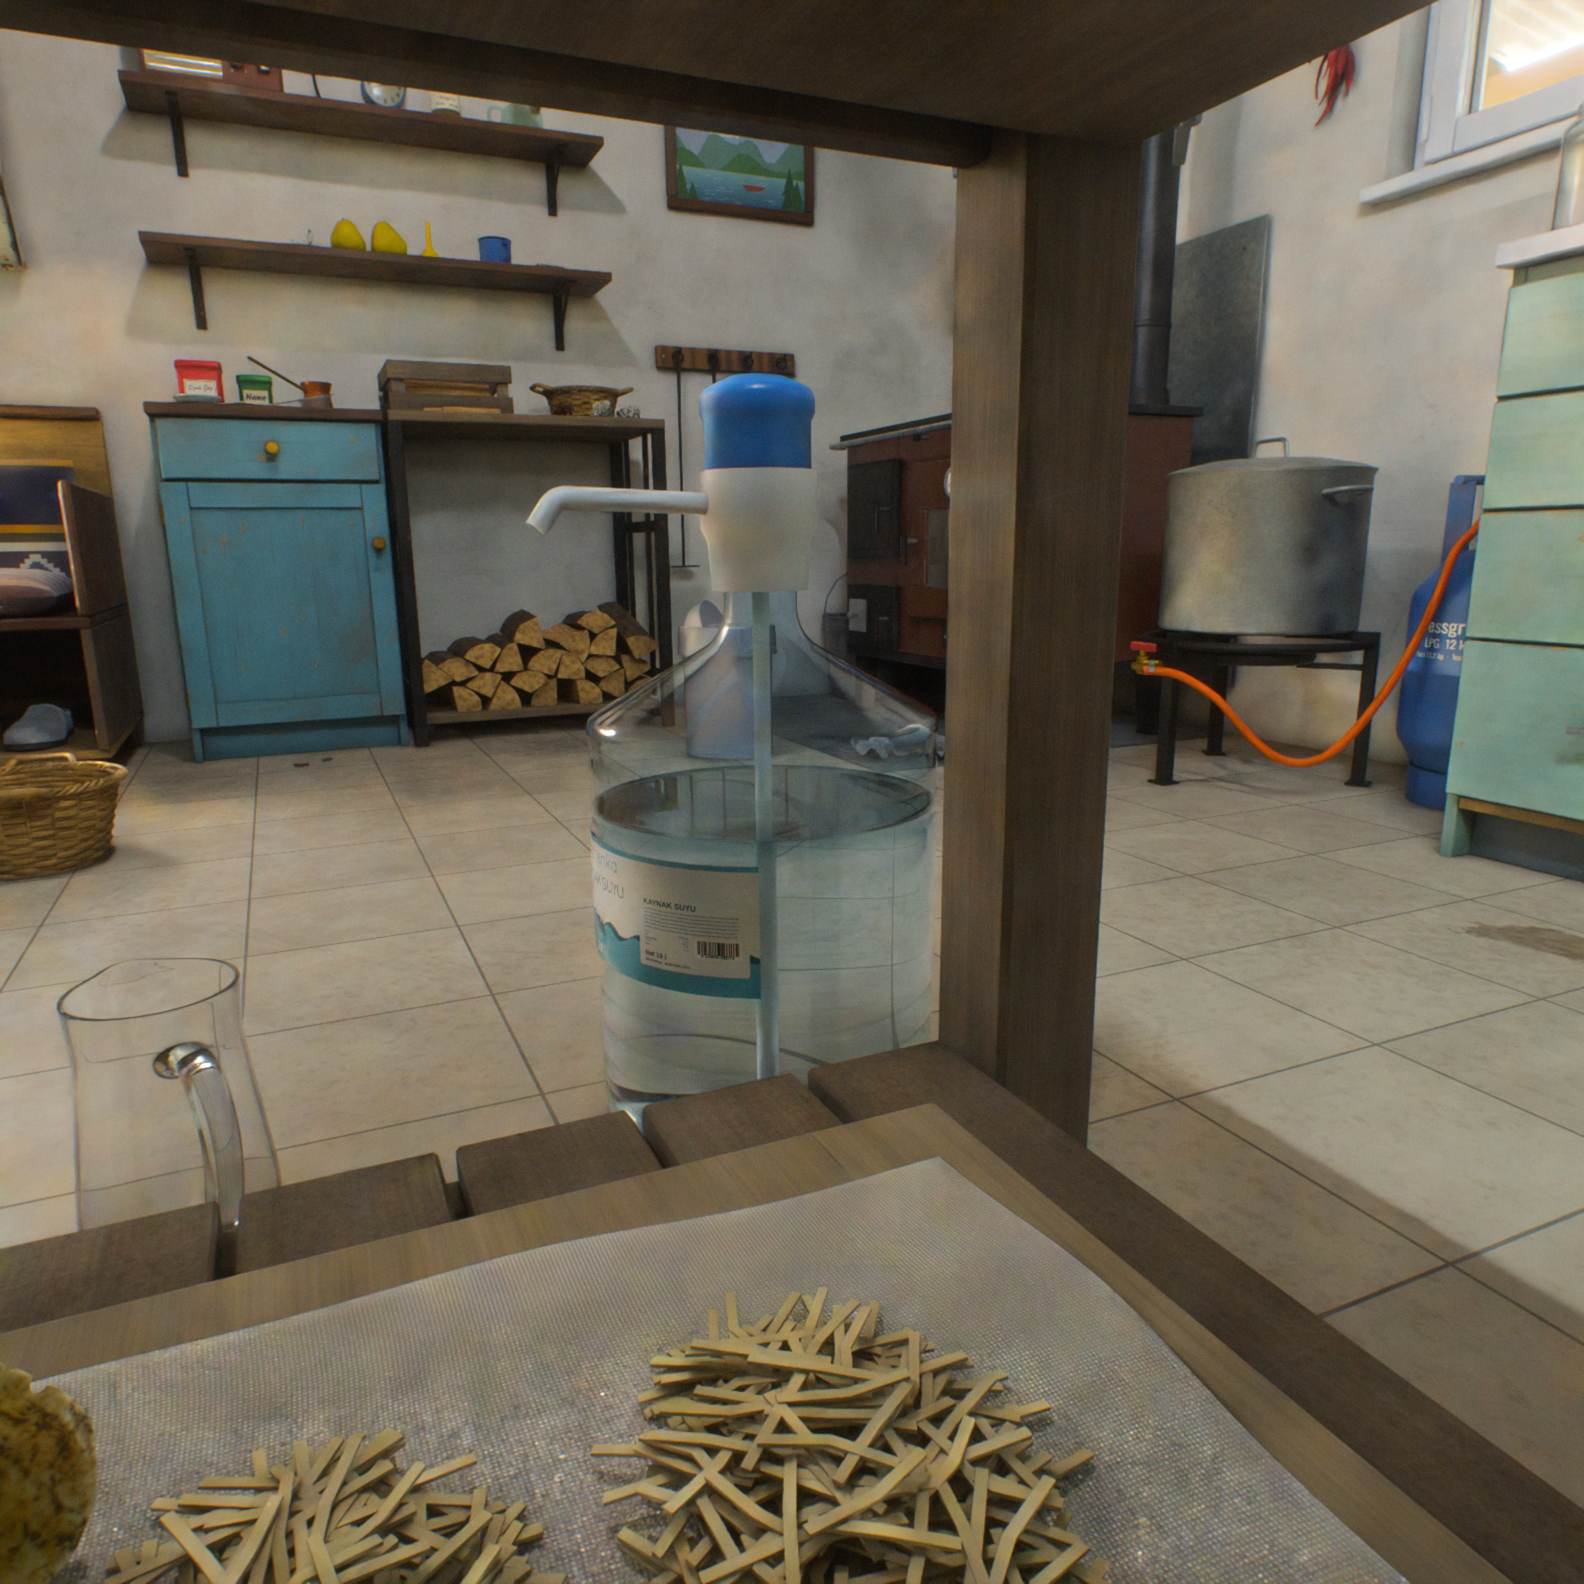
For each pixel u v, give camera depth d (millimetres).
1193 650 2116
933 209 3468
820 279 3364
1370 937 1343
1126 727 2876
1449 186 2144
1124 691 3123
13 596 2153
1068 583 541
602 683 2976
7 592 2151
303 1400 334
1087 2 368
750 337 3311
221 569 2509
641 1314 370
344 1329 364
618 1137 526
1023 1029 587
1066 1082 607
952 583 580
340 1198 479
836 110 478
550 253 3034
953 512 572
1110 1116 932
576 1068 1032
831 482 3512
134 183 2625
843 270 3388
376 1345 356
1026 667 541
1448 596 1886
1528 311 1475
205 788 2296
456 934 1398
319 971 1280
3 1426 284
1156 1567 276
